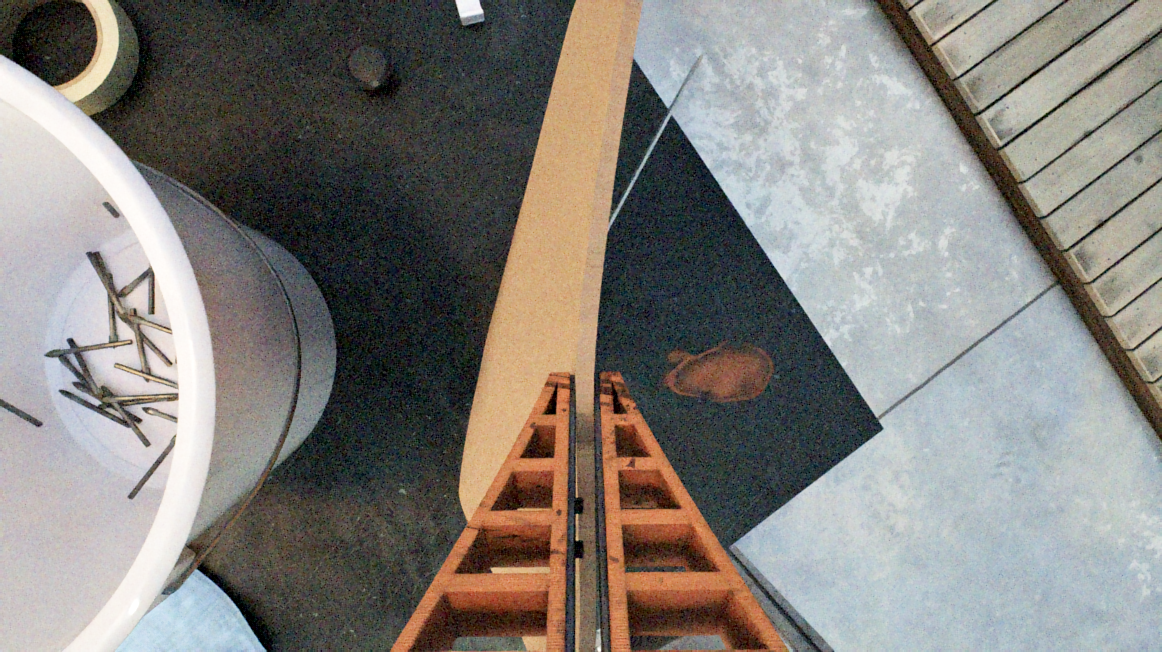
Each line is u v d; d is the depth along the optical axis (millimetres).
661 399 503
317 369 418
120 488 446
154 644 451
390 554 482
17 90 212
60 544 368
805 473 515
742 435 509
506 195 490
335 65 477
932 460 1500
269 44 472
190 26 467
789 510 1466
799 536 1468
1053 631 1533
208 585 461
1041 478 1528
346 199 478
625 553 95
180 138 466
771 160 1458
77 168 349
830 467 517
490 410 243
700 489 506
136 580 217
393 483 482
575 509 100
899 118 1489
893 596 1492
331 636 478
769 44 1457
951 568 1506
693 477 506
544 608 85
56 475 422
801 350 514
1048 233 1448
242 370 280
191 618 454
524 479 101
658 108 502
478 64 488
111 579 325
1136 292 1448
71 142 216
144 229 217
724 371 507
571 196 148
